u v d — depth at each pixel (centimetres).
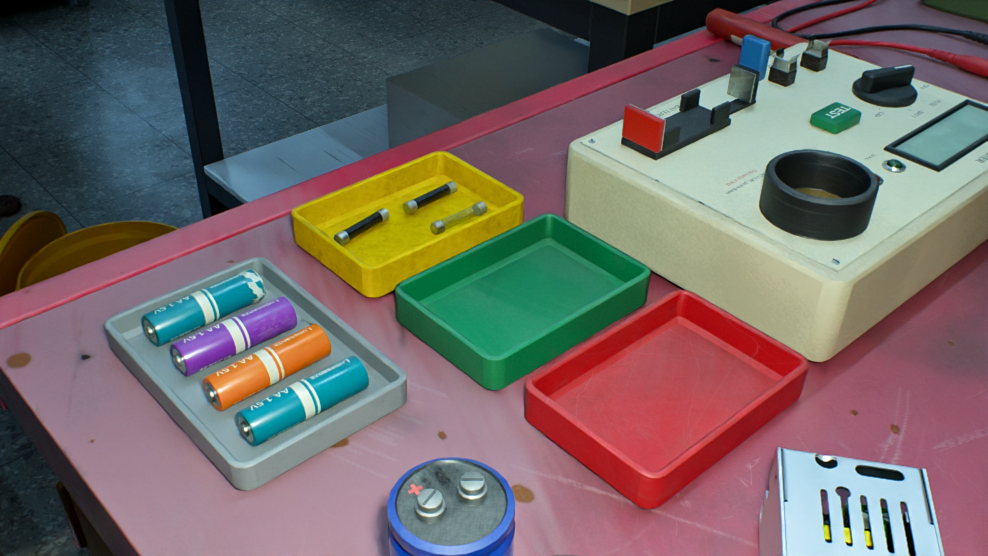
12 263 145.9
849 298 38.2
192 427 35.5
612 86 62.2
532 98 60.6
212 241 47.2
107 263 45.5
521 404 38.3
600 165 44.8
